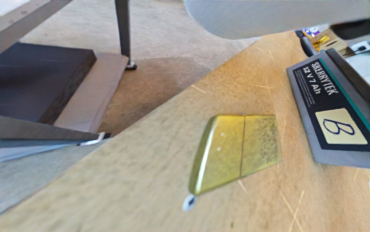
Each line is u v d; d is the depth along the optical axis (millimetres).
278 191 70
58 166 363
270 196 65
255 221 55
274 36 284
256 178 66
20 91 267
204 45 1122
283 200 68
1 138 107
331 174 109
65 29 567
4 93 254
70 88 335
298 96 150
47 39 510
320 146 106
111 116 491
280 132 100
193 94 73
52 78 305
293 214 67
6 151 256
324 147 103
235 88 98
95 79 408
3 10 86
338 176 113
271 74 154
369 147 84
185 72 826
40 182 335
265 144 72
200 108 70
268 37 248
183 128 59
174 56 848
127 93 567
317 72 147
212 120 63
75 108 346
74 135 234
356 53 689
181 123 60
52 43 512
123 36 415
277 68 179
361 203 110
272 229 57
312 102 132
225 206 52
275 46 240
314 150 108
